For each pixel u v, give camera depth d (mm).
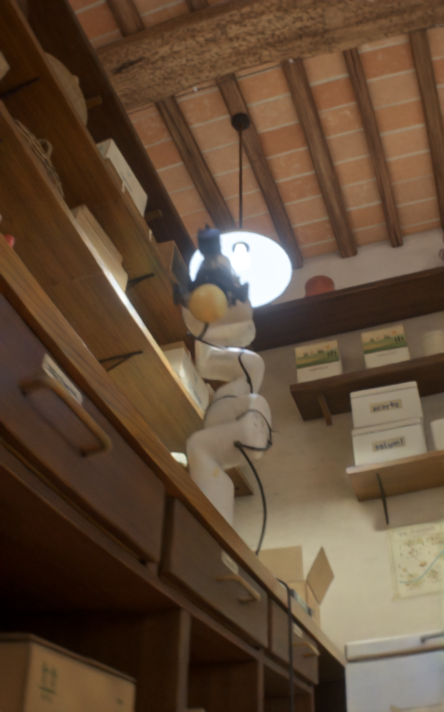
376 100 2745
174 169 3081
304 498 2569
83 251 1644
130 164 2358
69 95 1748
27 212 1543
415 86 2675
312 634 1481
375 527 2370
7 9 1445
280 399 2952
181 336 2433
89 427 620
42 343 640
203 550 932
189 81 2333
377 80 2666
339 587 2260
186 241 2650
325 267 3428
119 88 2357
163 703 767
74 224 1582
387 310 2945
